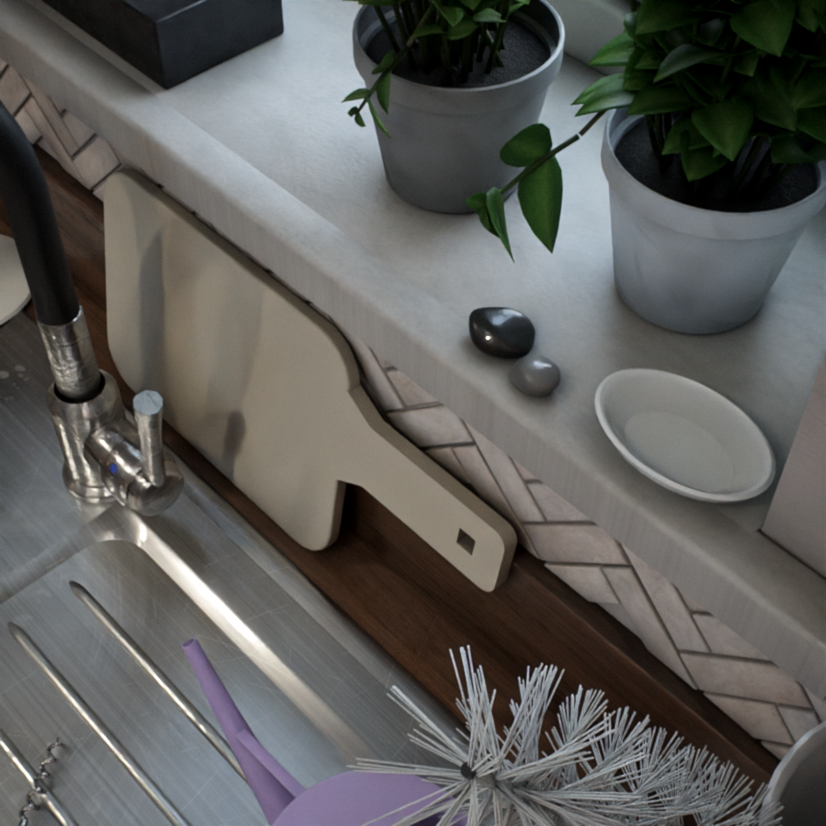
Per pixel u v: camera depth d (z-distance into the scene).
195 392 0.839
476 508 0.672
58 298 0.723
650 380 0.571
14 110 0.907
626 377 0.569
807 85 0.476
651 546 0.550
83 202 0.877
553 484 0.584
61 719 0.745
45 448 0.871
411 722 0.738
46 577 0.810
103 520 0.832
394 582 0.804
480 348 0.595
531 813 0.259
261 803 0.656
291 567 0.807
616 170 0.557
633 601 0.630
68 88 0.758
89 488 0.836
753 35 0.455
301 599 0.792
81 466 0.819
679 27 0.509
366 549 0.821
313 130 0.716
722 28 0.489
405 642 0.776
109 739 0.734
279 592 0.796
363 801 0.600
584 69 0.756
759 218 0.535
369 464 0.723
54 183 0.894
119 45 0.752
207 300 0.781
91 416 0.786
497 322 0.595
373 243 0.654
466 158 0.630
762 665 0.576
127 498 0.781
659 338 0.610
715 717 0.623
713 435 0.563
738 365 0.598
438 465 0.693
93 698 0.754
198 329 0.804
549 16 0.640
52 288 0.716
